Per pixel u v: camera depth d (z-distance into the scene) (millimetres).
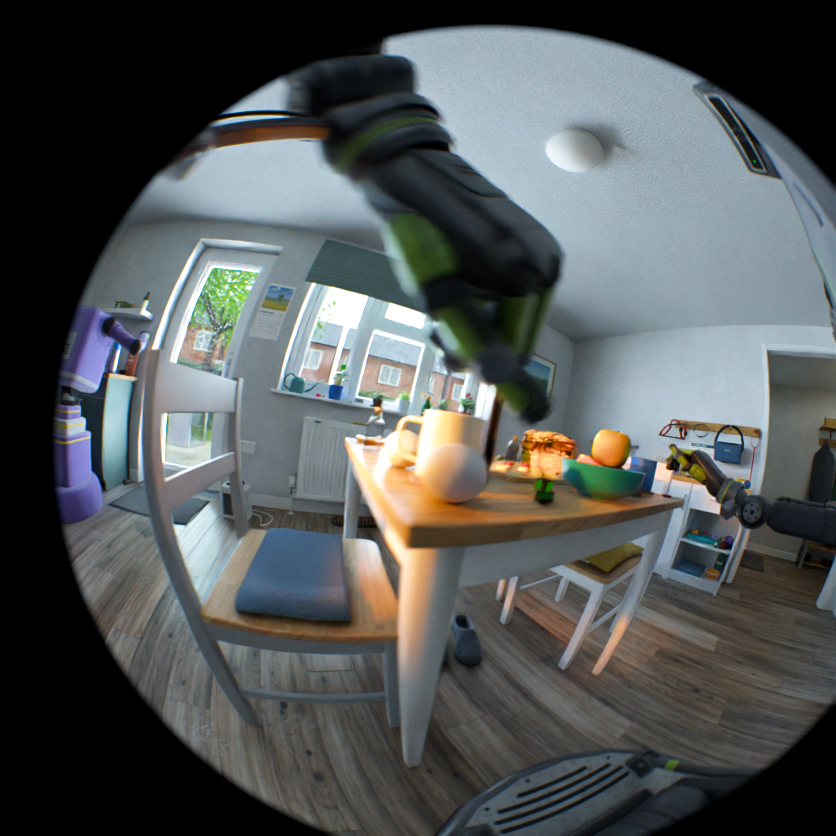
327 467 1634
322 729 263
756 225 515
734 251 801
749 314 1260
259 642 229
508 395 96
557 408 3041
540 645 841
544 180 858
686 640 778
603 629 955
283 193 767
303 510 1645
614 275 1585
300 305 1432
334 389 1701
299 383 1540
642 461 658
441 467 234
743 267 873
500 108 404
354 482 724
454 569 239
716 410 1688
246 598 254
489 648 798
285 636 249
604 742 330
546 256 83
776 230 441
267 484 1478
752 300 1098
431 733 366
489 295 143
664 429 2093
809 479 1541
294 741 182
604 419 2657
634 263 1366
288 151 429
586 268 1605
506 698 544
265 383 1395
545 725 428
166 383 168
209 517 968
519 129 528
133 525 414
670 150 394
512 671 678
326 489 1647
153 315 621
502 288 85
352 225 1297
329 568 451
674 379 2037
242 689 184
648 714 405
